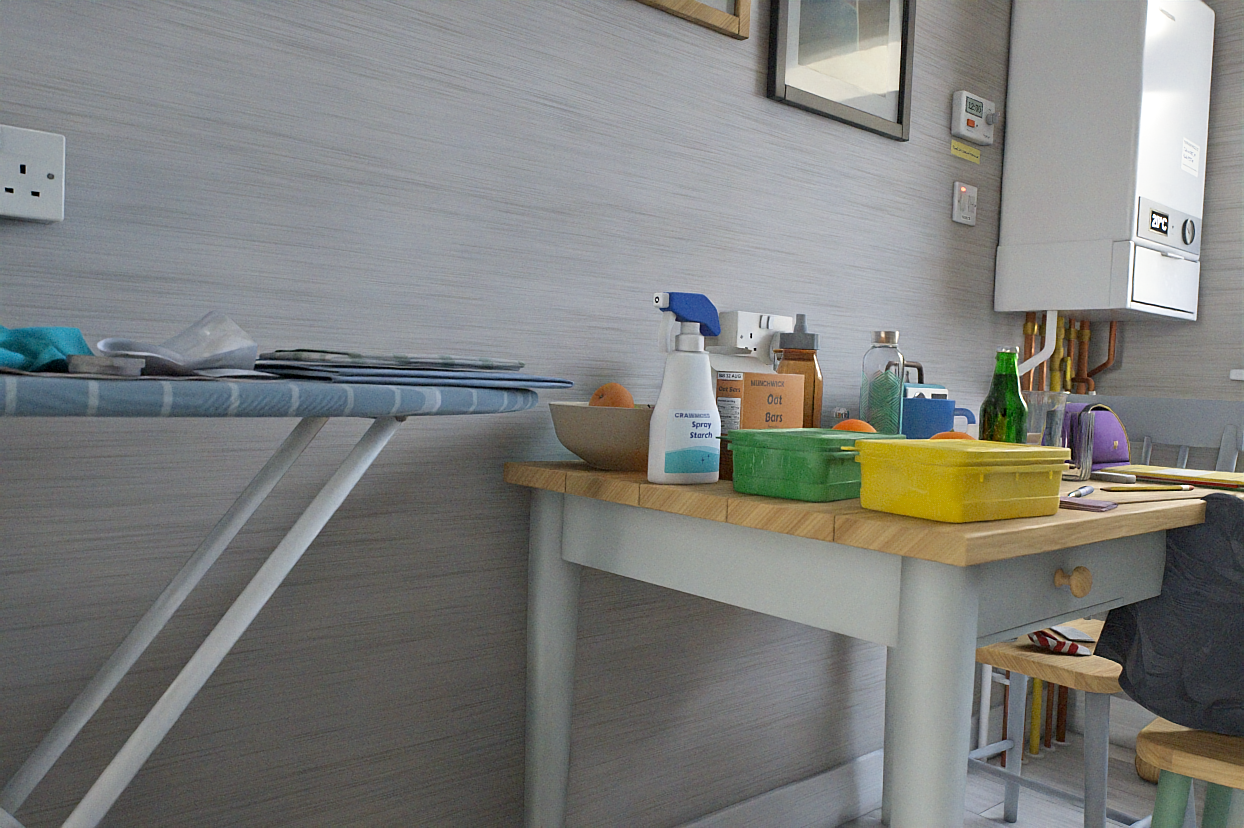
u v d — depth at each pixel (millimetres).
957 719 932
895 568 972
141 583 1103
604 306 1523
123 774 808
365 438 940
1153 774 2266
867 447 1013
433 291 1325
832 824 1967
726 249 1696
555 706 1377
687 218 1630
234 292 1153
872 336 1598
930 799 925
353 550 1270
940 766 918
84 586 1065
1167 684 1281
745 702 1795
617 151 1523
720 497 1084
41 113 1014
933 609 922
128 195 1072
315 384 831
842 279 1915
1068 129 2163
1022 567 1022
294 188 1193
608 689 1573
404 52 1278
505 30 1377
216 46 1124
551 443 1471
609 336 1533
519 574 1445
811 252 1848
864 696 2042
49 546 1041
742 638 1780
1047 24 2199
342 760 1276
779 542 1080
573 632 1389
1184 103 2207
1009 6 2271
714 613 1727
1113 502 1137
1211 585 1267
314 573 1237
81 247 1045
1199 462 2384
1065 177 2167
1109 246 2097
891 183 2004
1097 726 1535
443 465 1351
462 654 1388
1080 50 2145
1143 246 2124
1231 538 1240
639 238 1563
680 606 1670
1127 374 2509
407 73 1282
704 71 1637
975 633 944
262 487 1024
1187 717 1284
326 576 1247
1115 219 2088
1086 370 2466
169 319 1107
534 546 1383
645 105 1556
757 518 1044
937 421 1646
